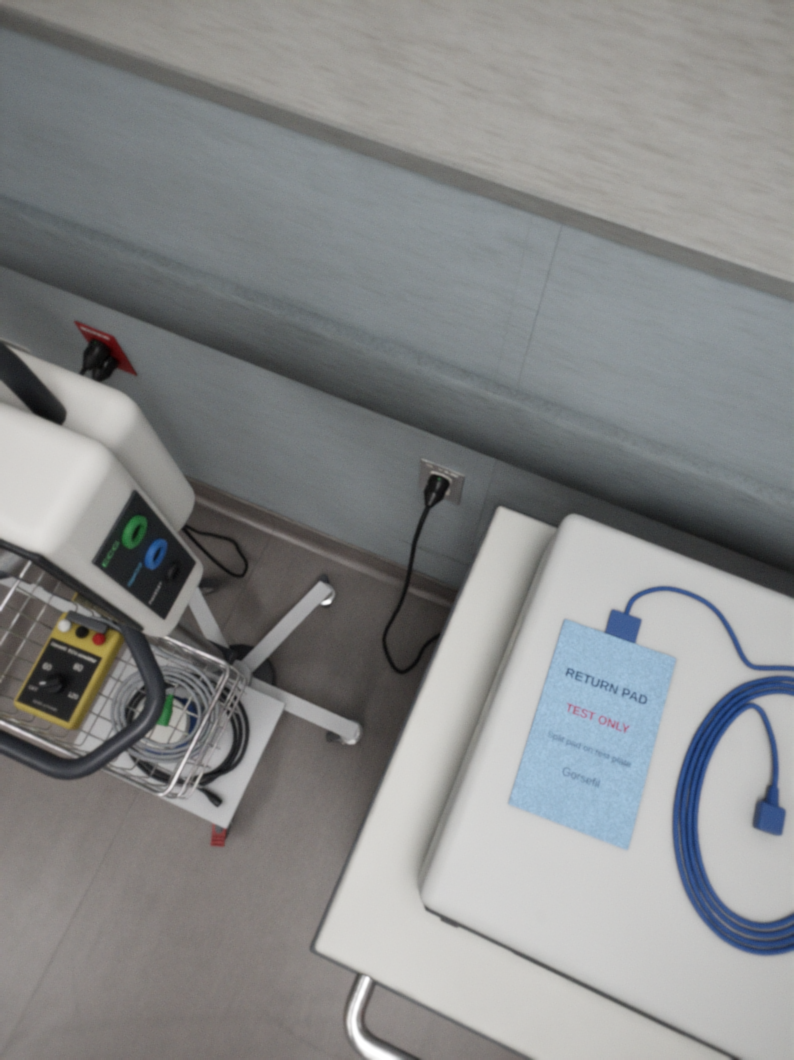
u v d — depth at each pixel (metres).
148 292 0.986
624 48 0.484
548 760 0.718
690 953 0.670
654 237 0.601
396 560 1.681
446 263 0.732
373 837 0.825
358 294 0.837
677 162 0.539
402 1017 1.503
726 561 1.046
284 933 1.549
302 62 0.594
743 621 0.765
